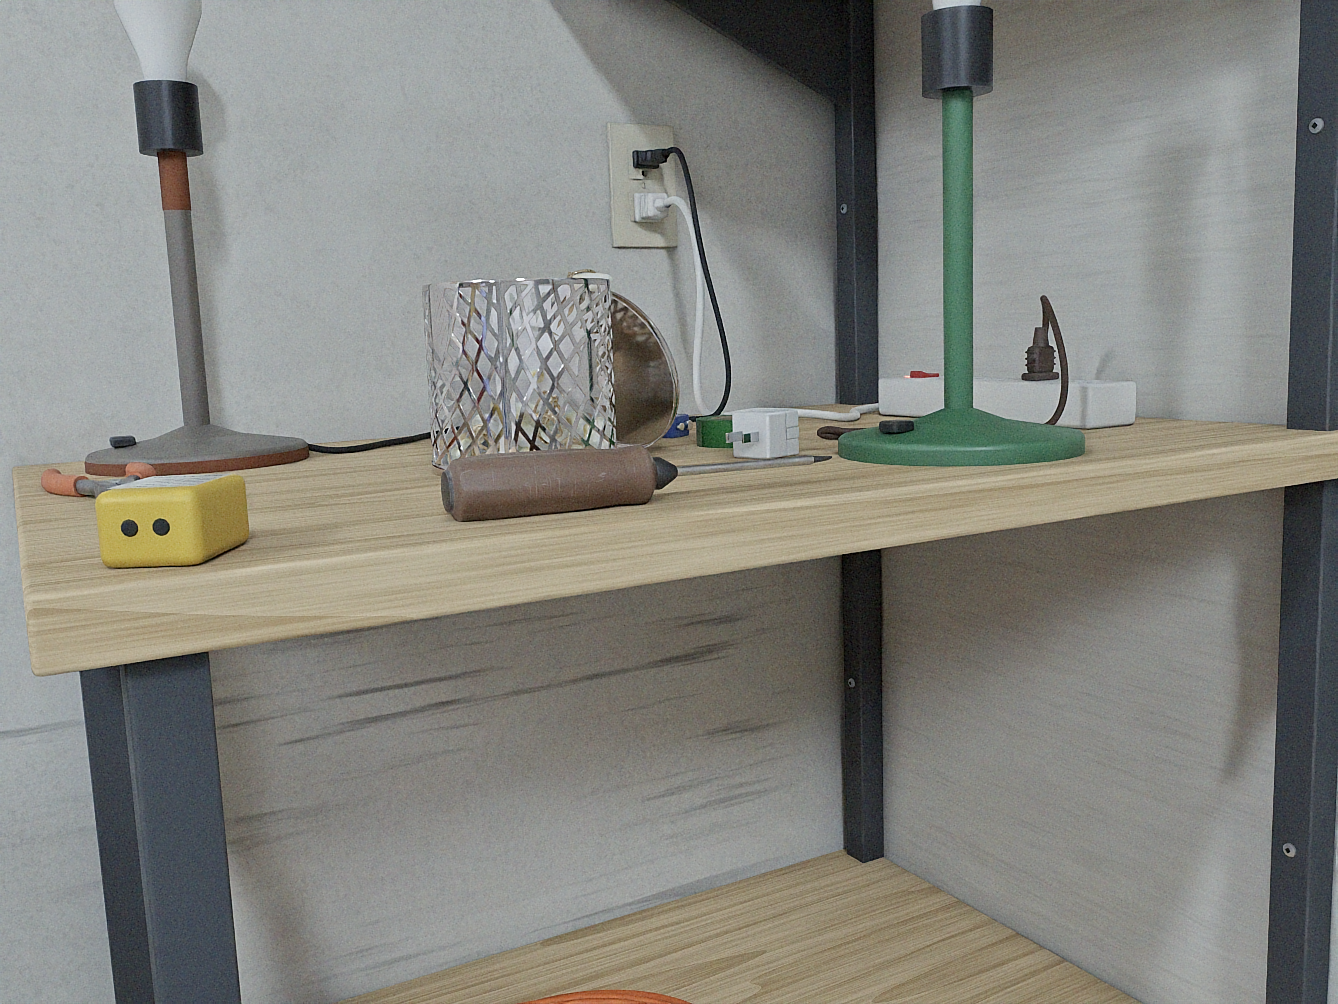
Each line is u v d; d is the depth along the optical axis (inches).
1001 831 44.88
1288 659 32.53
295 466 31.77
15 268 34.56
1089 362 39.06
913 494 23.42
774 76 46.58
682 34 44.42
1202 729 36.64
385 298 39.96
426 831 42.64
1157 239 36.32
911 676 48.61
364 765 41.26
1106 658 39.66
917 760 48.80
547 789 44.86
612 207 43.52
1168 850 38.21
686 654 47.30
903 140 45.84
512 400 26.96
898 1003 40.10
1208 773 36.61
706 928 45.65
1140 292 37.05
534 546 19.52
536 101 41.87
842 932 44.96
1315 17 30.11
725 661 48.26
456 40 40.25
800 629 49.97
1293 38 31.95
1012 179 41.19
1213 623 35.93
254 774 39.43
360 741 41.10
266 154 37.63
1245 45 33.18
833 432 33.30
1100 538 39.39
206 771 17.89
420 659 41.87
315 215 38.57
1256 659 34.78
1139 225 36.84
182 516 17.36
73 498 26.51
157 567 17.63
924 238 45.36
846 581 49.75
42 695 36.05
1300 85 30.63
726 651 48.23
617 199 43.56
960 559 45.38
